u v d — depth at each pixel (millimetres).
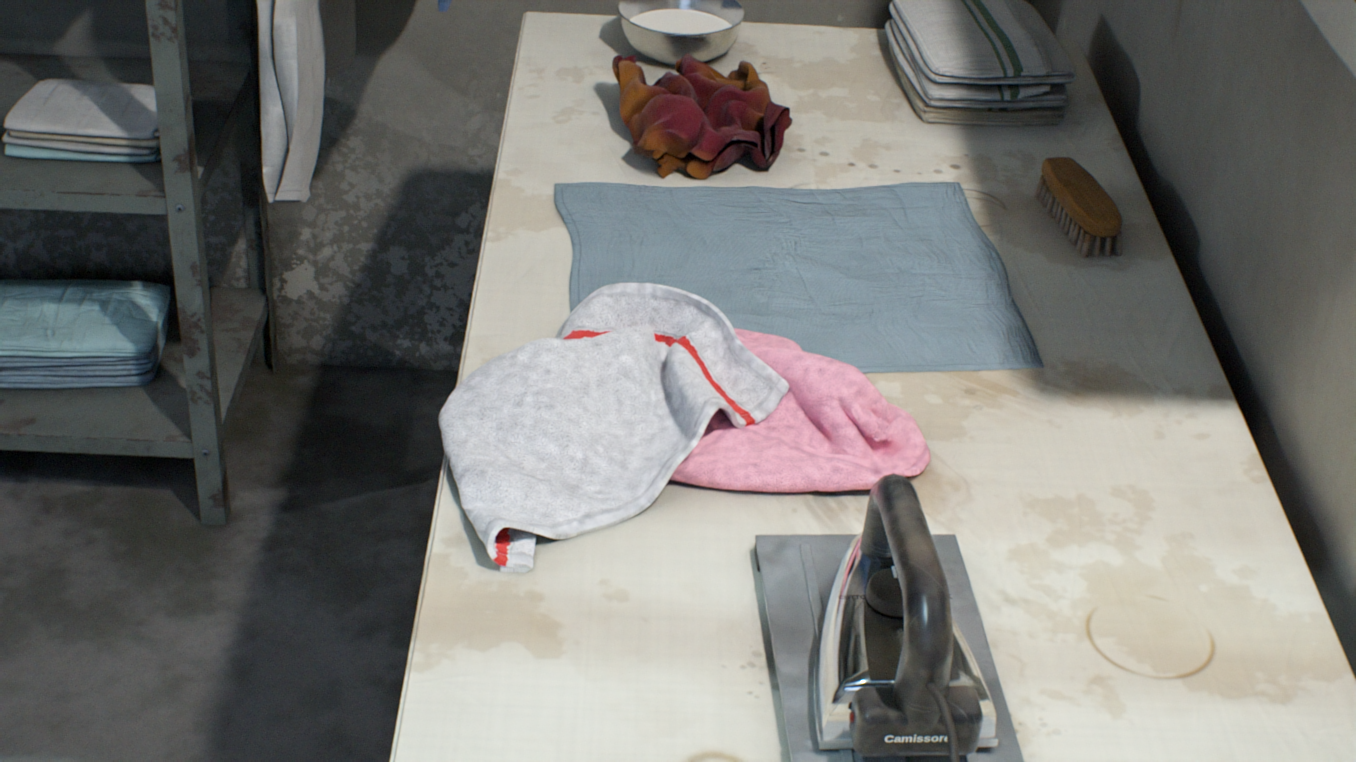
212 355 2525
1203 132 1815
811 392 1487
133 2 2674
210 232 2880
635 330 1559
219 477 2613
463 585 1346
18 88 2614
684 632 1316
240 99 2642
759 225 1810
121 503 2688
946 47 2021
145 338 2673
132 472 2750
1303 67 1544
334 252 2900
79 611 2491
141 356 2665
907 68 2063
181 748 2293
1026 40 2044
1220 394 1606
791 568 1357
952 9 2111
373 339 2987
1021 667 1302
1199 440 1546
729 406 1465
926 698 1148
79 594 2519
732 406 1511
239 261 2909
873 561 1279
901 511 1208
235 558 2600
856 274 1740
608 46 2147
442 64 2728
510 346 1611
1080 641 1328
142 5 2677
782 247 1776
